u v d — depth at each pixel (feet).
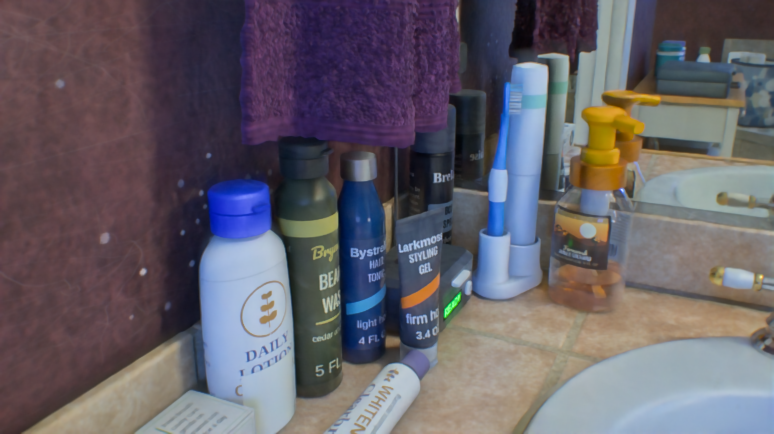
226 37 1.412
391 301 1.828
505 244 2.029
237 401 1.370
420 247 1.609
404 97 1.231
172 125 1.307
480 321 1.940
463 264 1.949
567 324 1.922
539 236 2.249
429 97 1.470
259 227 1.298
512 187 2.056
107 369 1.247
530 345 1.821
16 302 1.057
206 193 1.425
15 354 1.069
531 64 1.953
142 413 1.286
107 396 1.200
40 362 1.113
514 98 1.913
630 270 2.142
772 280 1.646
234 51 1.441
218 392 1.361
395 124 1.235
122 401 1.234
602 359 1.752
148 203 1.280
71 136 1.104
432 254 1.638
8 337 1.053
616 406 1.462
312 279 1.483
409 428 1.478
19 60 1.004
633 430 1.449
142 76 1.222
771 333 1.663
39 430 1.090
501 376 1.671
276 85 1.235
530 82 1.937
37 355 1.106
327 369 1.571
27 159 1.039
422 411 1.537
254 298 1.325
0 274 1.026
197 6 1.322
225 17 1.400
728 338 1.731
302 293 1.492
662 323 1.924
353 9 1.205
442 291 1.805
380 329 1.713
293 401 1.500
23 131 1.026
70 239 1.132
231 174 1.491
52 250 1.103
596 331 1.881
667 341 1.828
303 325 1.519
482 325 1.918
